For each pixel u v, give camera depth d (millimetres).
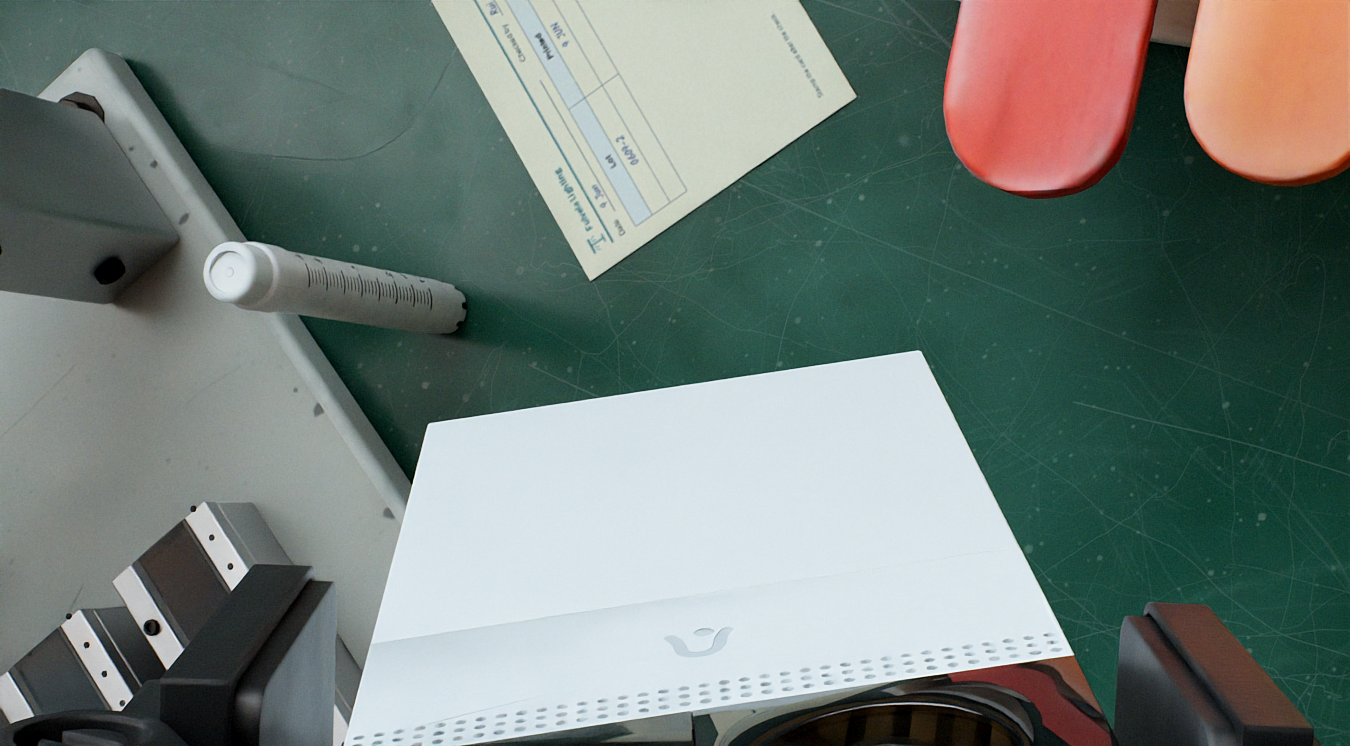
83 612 543
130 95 572
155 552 537
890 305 515
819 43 523
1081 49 443
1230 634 201
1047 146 444
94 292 556
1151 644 202
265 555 539
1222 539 488
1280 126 430
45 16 595
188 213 562
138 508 563
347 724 517
